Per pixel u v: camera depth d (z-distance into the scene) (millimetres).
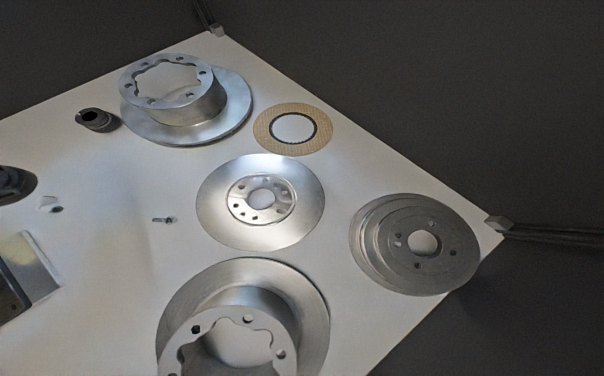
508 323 251
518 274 299
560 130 208
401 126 363
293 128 450
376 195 402
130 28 446
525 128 228
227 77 457
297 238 358
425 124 322
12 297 319
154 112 360
